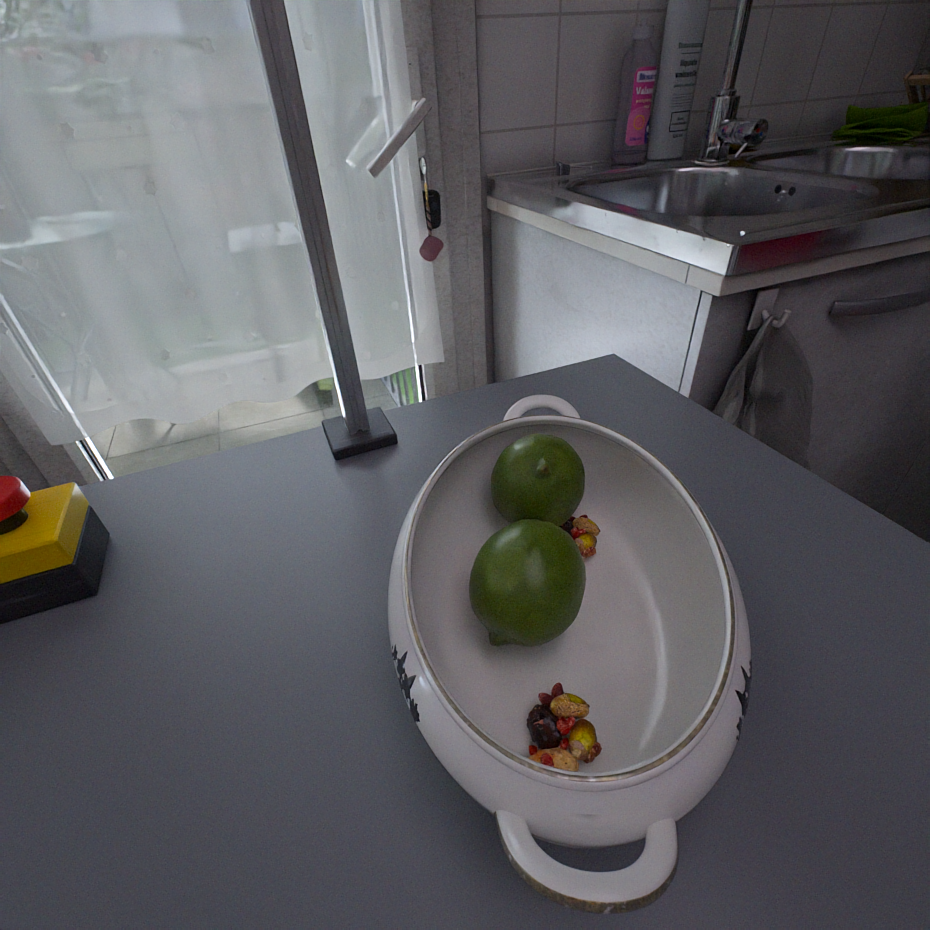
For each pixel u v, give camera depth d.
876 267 0.612
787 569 0.335
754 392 0.582
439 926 0.202
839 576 0.328
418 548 0.306
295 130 0.338
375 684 0.287
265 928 0.205
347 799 0.241
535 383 0.559
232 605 0.337
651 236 0.589
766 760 0.244
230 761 0.258
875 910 0.199
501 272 0.999
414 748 0.258
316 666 0.298
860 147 1.005
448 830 0.228
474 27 0.797
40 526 0.329
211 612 0.334
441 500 0.337
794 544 0.352
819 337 0.645
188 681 0.295
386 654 0.301
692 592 0.281
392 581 0.254
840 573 0.330
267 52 0.308
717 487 0.404
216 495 0.433
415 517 0.277
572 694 0.245
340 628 0.318
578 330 0.799
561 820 0.169
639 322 0.660
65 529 0.334
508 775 0.176
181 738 0.268
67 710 0.285
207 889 0.216
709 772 0.178
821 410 0.738
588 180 0.881
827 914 0.199
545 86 0.890
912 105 1.033
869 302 0.609
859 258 0.568
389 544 0.374
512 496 0.312
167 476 0.459
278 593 0.343
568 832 0.169
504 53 0.840
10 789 0.253
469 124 0.870
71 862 0.227
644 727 0.245
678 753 0.174
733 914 0.200
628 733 0.244
